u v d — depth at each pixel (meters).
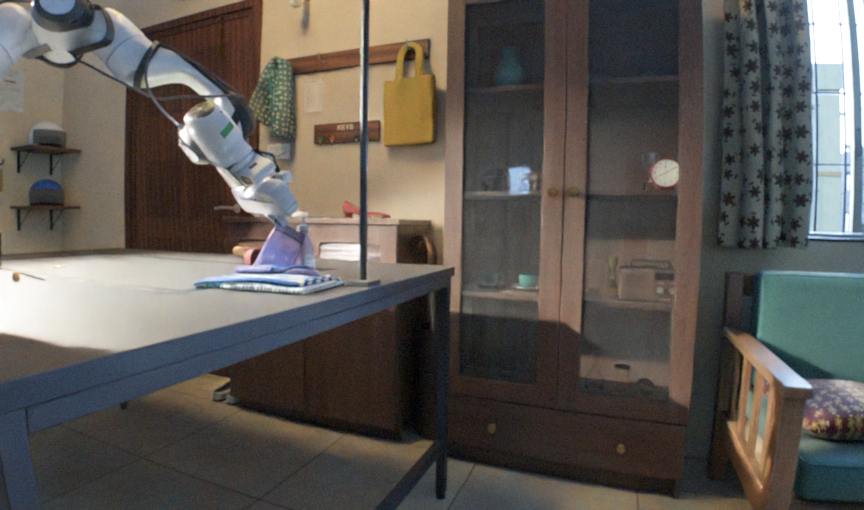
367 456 1.884
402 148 2.269
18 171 3.010
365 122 1.054
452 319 1.811
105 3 3.059
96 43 0.927
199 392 2.519
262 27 2.545
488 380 1.773
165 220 2.890
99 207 3.142
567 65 1.609
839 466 0.988
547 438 1.698
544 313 1.681
